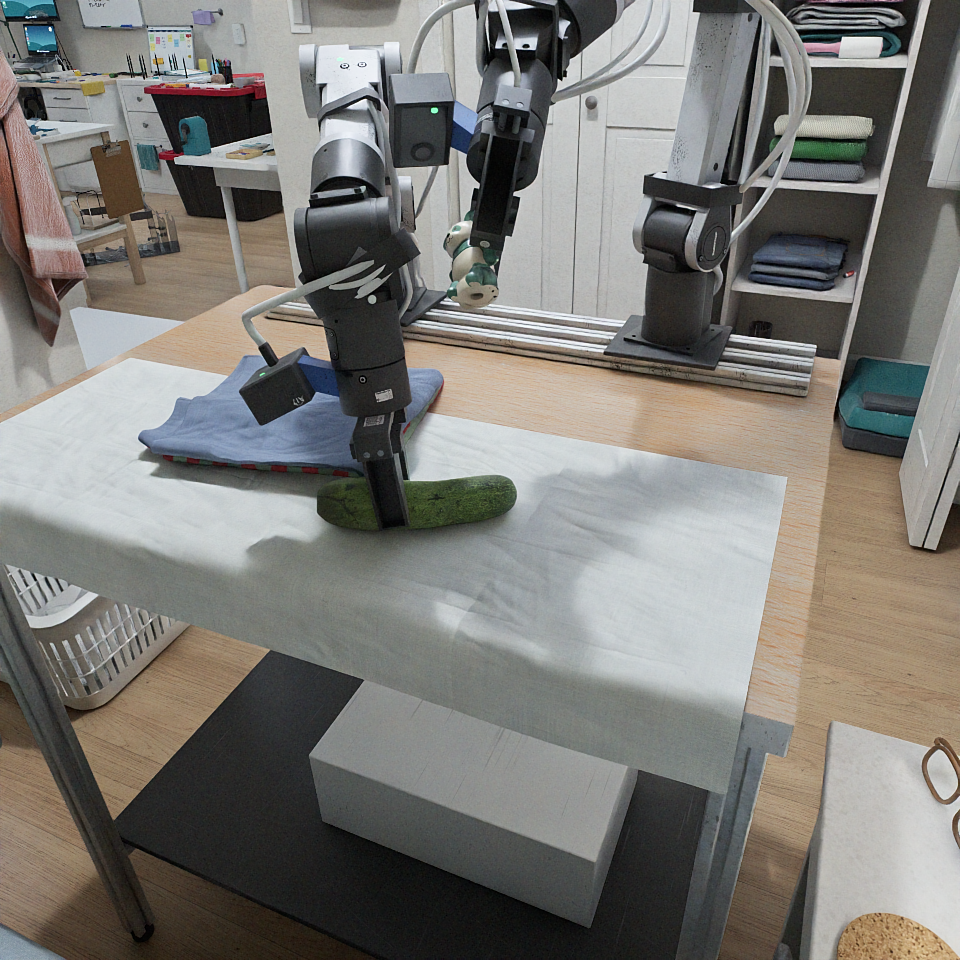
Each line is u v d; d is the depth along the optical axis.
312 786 1.204
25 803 1.454
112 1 5.674
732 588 0.605
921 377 2.632
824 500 2.237
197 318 1.130
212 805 1.180
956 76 2.221
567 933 1.010
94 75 5.828
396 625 0.588
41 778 1.499
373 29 2.229
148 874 1.332
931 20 2.307
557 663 0.544
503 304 2.542
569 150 2.219
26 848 1.377
